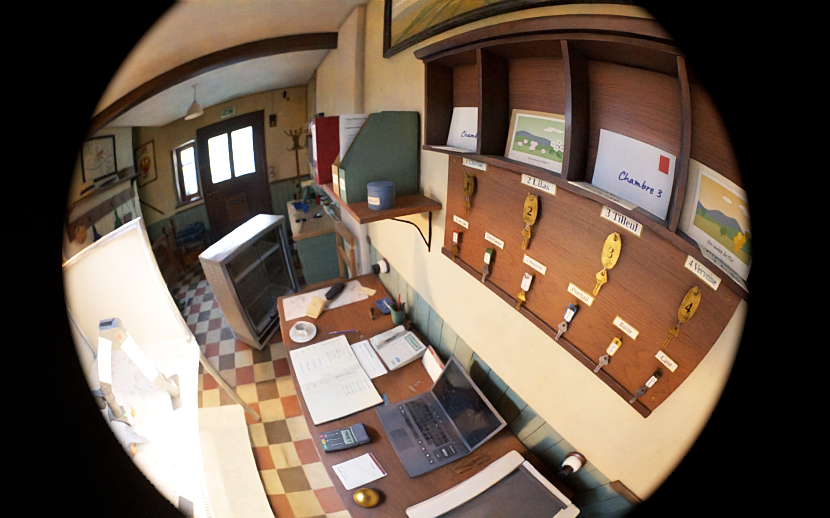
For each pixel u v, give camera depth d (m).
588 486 0.283
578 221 0.367
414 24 0.566
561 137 0.332
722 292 0.090
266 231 1.821
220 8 0.333
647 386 0.211
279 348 1.856
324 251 1.981
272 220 1.949
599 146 0.273
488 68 0.357
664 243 0.206
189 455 0.291
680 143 0.130
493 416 0.555
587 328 0.377
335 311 1.259
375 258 1.506
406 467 0.548
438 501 0.332
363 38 0.916
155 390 0.437
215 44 0.662
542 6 0.212
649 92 0.141
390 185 0.694
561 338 0.435
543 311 0.485
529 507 0.269
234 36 0.691
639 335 0.259
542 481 0.324
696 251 0.116
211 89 1.498
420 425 0.701
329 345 1.037
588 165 0.314
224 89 1.716
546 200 0.423
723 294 0.087
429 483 0.498
